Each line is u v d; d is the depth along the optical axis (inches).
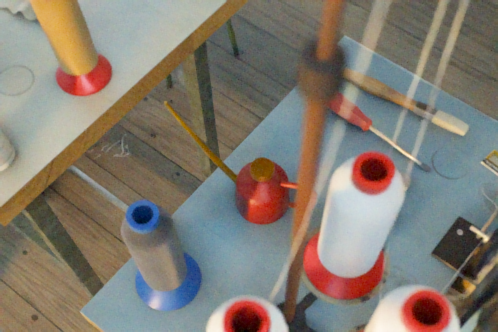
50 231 40.26
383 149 33.07
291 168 32.60
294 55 77.85
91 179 66.14
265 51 78.15
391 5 81.32
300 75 10.37
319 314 29.18
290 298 21.11
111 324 29.04
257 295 29.60
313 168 13.16
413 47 78.27
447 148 33.07
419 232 30.96
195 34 37.13
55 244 41.70
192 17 37.15
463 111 34.09
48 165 33.01
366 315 29.14
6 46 36.29
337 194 18.59
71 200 69.22
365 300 23.81
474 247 30.42
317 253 23.91
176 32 36.66
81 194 69.54
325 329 28.87
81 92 34.55
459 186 32.07
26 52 36.09
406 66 76.98
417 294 16.28
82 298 64.27
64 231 41.66
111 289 29.78
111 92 34.81
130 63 35.68
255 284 29.84
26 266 65.85
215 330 16.63
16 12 37.12
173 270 26.70
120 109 35.39
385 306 17.02
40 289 64.73
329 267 22.78
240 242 30.80
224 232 31.04
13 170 32.67
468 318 23.29
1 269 65.72
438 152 32.97
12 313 63.63
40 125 33.88
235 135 72.77
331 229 20.25
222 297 29.57
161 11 37.37
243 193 29.46
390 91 34.14
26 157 33.01
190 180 70.21
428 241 30.75
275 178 29.25
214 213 31.50
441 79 76.08
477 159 32.76
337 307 29.32
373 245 20.39
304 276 24.25
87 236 67.30
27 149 33.22
